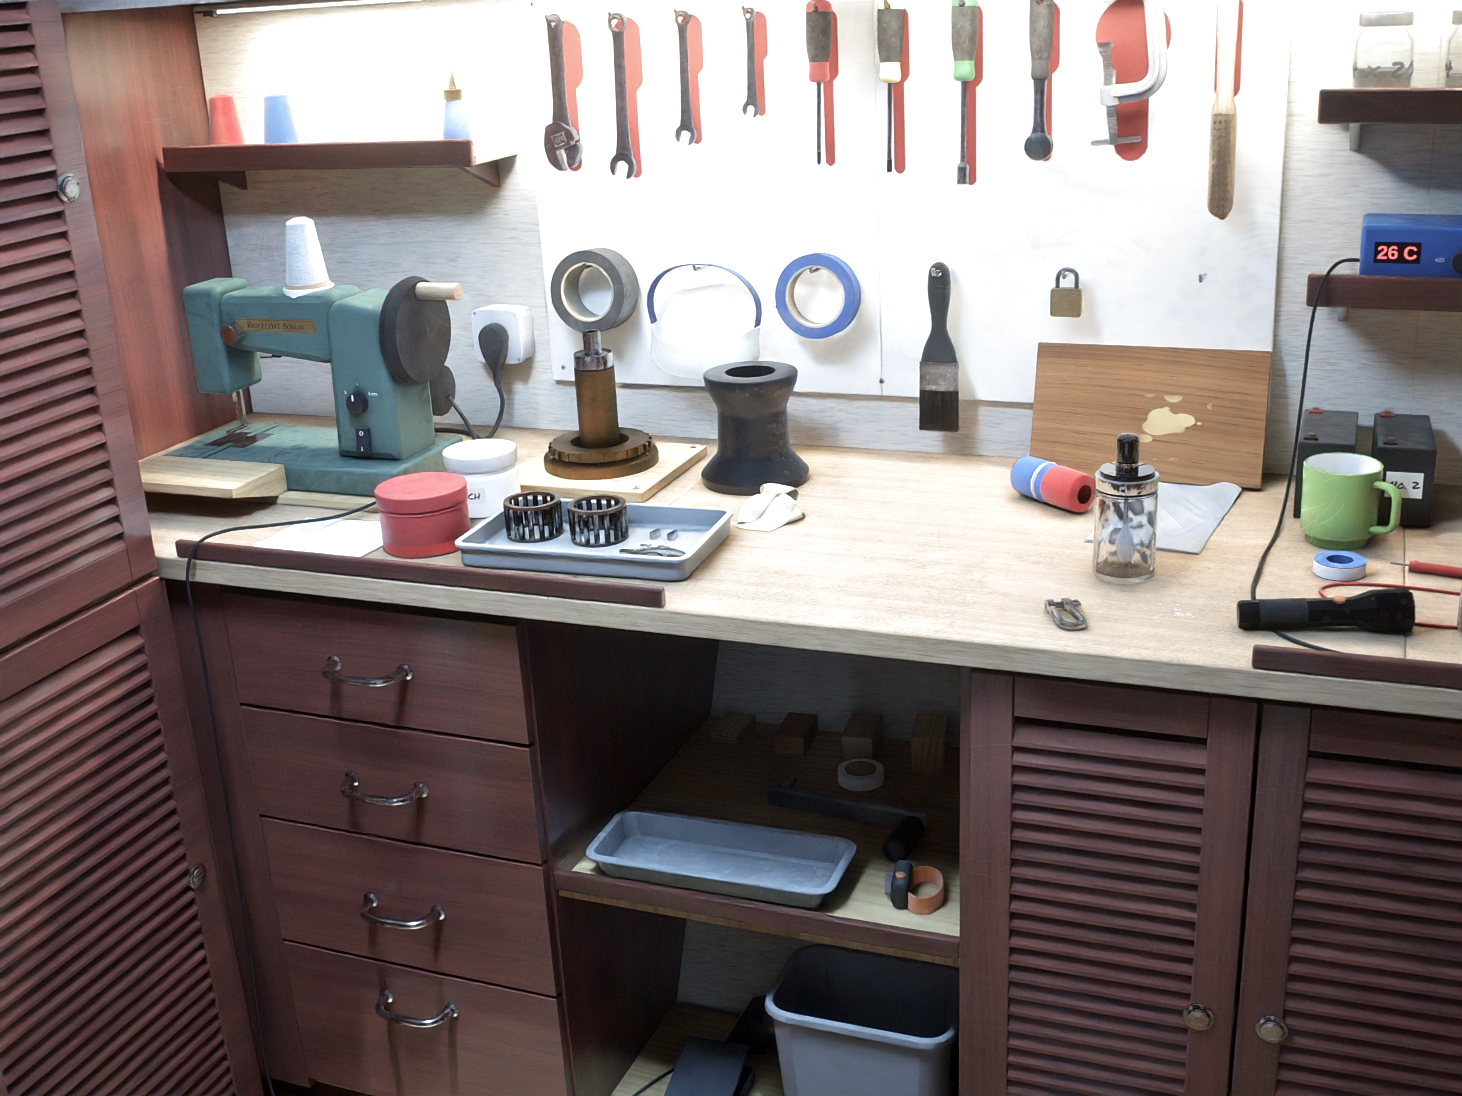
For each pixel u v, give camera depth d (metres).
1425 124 1.811
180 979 2.007
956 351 2.099
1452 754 1.451
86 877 1.835
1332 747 1.491
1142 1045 1.684
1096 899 1.643
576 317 2.219
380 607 1.868
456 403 2.434
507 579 1.747
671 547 1.853
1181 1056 1.668
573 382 2.345
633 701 2.102
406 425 2.089
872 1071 1.889
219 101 2.314
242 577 1.890
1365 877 1.528
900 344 2.125
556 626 1.879
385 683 1.847
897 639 1.595
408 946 2.029
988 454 2.146
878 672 2.282
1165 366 1.981
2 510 1.678
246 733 2.007
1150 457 1.990
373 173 2.350
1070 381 2.025
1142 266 1.973
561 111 2.153
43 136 1.686
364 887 2.022
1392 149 1.834
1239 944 1.598
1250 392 1.945
